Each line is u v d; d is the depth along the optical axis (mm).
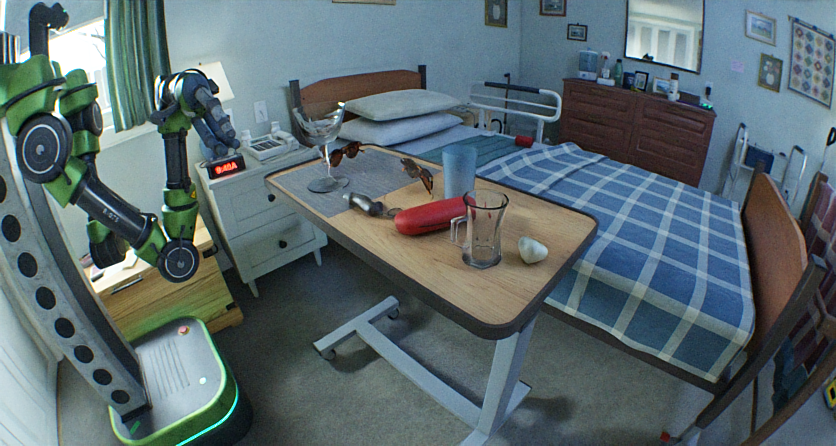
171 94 420
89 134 546
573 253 502
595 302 786
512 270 480
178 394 688
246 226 1269
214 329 1181
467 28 2409
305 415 940
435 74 2346
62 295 404
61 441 480
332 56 1712
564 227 586
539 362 1139
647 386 960
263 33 1372
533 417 933
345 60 1783
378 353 1204
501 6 2600
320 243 1595
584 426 872
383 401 1014
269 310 1387
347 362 1160
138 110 960
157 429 566
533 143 1674
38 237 350
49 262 378
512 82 3134
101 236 585
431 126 1701
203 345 870
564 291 852
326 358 1129
